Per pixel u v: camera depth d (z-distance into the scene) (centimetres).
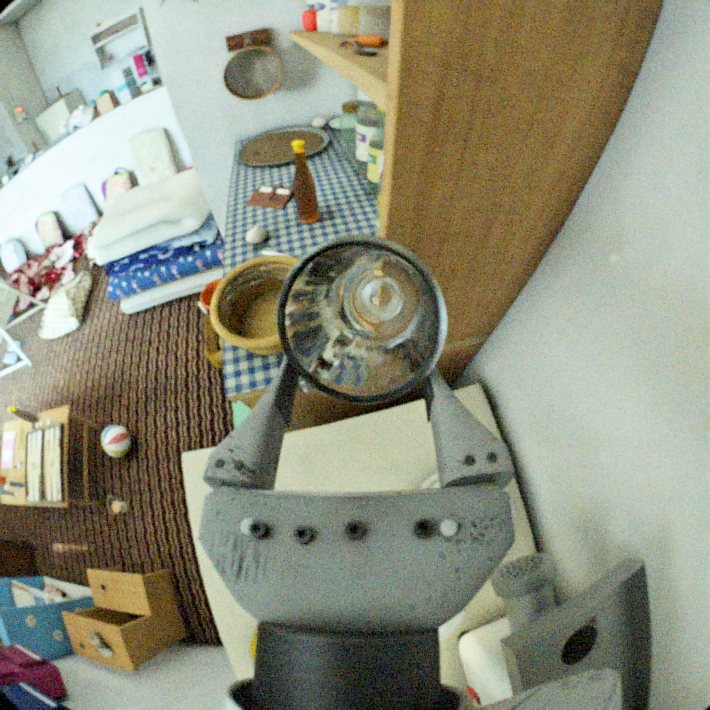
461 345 50.9
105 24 110.8
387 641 5.1
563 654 15.2
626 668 10.5
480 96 13.9
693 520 13.4
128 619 77.5
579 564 30.6
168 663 58.5
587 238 24.7
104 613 66.1
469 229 25.7
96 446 122.7
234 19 45.8
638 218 17.5
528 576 22.9
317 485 46.1
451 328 43.8
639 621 12.7
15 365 134.8
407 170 18.8
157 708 29.2
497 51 10.7
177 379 142.8
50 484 83.0
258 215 63.9
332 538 8.2
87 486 102.3
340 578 7.2
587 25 7.5
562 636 14.7
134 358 148.0
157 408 135.2
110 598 69.2
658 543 17.2
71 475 112.8
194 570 100.2
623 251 20.5
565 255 28.8
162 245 133.0
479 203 22.9
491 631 29.5
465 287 34.6
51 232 177.3
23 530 87.9
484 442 10.7
